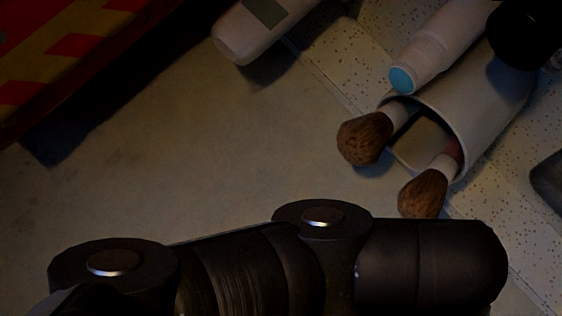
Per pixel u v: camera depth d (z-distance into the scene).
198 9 0.688
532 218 0.744
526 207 0.744
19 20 0.480
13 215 0.611
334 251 0.130
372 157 0.590
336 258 0.130
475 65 0.597
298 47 0.695
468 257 0.133
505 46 0.467
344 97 0.704
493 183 0.737
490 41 0.463
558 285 0.742
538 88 0.641
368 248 0.132
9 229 0.609
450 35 0.550
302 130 0.701
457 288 0.134
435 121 0.664
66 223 0.623
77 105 0.641
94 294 0.108
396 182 0.723
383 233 0.133
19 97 0.473
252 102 0.690
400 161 0.650
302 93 0.707
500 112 0.607
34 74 0.478
